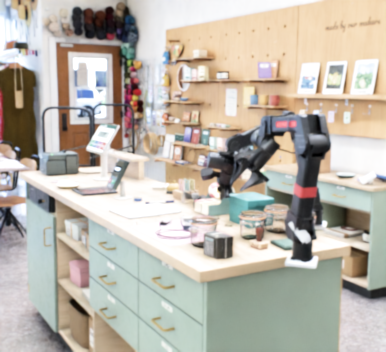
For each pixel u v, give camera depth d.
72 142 7.764
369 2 4.107
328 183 4.149
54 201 3.121
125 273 2.213
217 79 5.575
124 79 7.939
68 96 7.651
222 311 1.715
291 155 4.959
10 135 7.508
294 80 4.859
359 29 4.201
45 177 3.319
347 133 4.368
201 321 1.714
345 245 1.934
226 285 1.710
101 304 2.473
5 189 5.641
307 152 1.616
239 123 5.615
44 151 5.398
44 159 3.417
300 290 1.865
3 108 7.414
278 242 1.906
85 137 7.851
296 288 1.855
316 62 4.613
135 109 7.671
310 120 1.646
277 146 1.866
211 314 1.696
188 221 2.123
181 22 6.601
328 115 4.533
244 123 5.541
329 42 4.473
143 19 7.470
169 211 2.395
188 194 2.640
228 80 5.409
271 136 1.857
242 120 5.567
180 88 6.595
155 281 1.890
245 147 1.947
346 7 4.299
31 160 5.146
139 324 2.125
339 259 1.937
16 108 7.499
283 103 5.006
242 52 5.492
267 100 5.004
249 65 5.407
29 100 7.563
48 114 7.546
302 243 1.692
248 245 1.918
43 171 3.411
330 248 1.896
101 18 7.582
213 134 6.051
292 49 4.857
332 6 4.422
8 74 7.385
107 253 2.370
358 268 4.087
